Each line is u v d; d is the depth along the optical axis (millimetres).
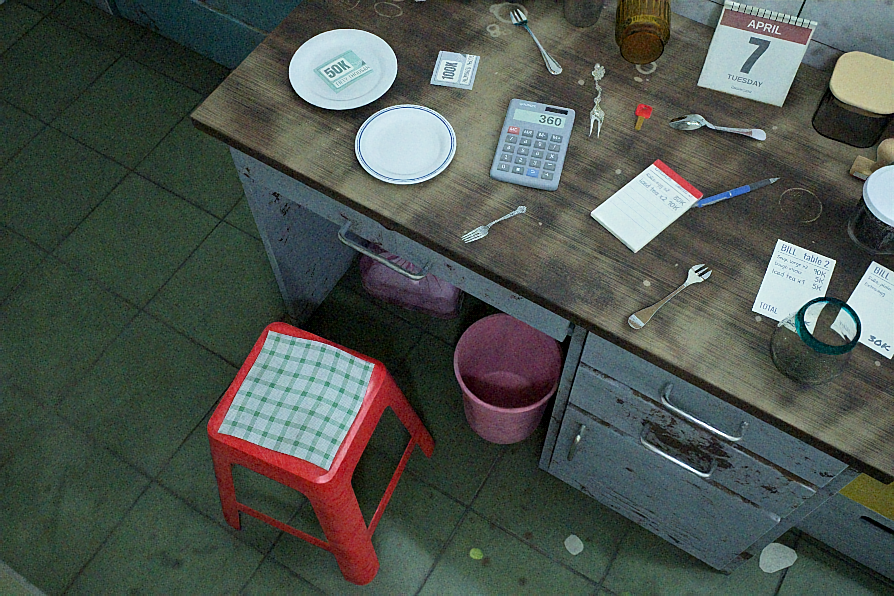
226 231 2137
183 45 2431
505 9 1426
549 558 1733
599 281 1168
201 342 1987
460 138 1294
